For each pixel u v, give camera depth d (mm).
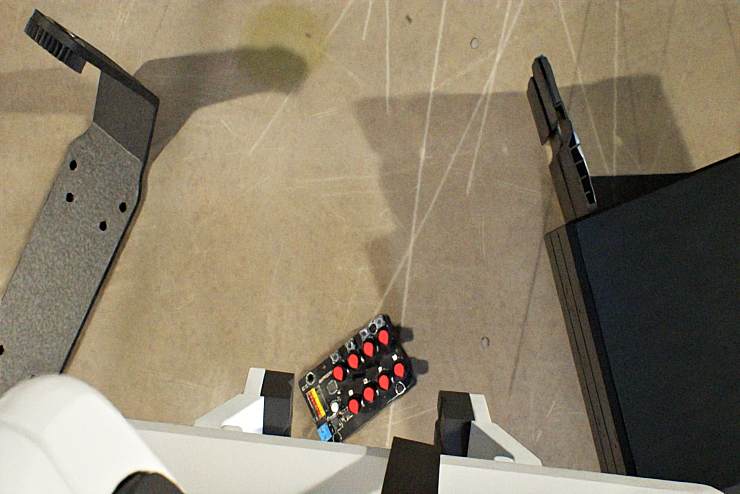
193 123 695
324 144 679
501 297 655
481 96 664
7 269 713
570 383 646
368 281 670
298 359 676
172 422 688
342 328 672
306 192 680
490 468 183
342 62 680
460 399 230
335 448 183
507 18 663
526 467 186
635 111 647
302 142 682
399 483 165
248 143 688
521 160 657
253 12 692
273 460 176
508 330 654
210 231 690
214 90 694
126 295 698
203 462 172
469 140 663
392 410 664
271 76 688
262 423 220
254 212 685
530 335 651
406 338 664
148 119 673
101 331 699
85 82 710
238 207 687
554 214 652
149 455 71
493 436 213
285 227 681
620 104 649
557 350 648
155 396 691
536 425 648
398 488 162
